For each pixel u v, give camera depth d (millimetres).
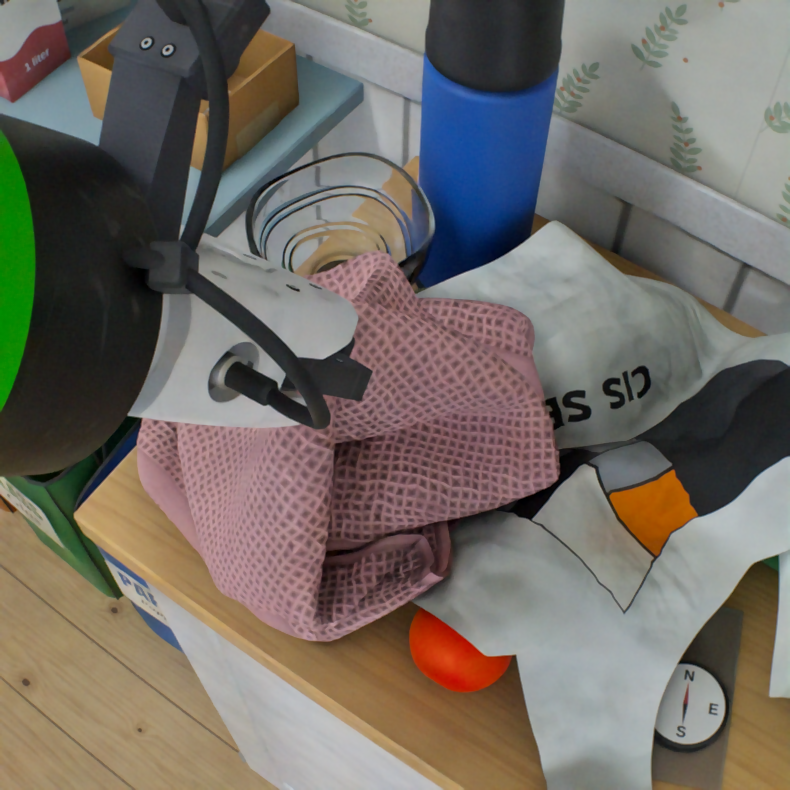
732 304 698
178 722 1400
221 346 292
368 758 749
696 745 511
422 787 711
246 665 760
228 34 275
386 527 506
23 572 1523
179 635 819
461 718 533
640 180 660
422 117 564
